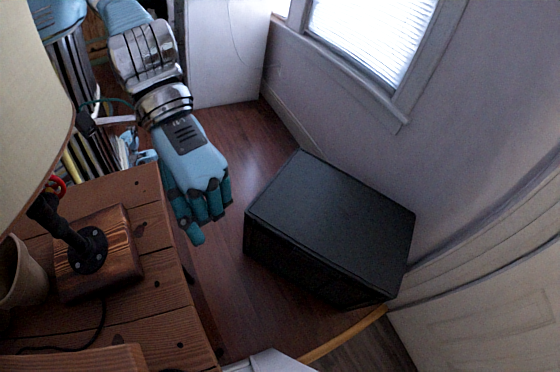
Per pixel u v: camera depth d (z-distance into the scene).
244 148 1.494
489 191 0.533
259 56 1.551
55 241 0.235
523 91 0.350
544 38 0.226
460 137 0.600
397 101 0.787
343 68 0.966
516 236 0.378
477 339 0.463
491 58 0.408
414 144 0.791
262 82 1.876
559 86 0.238
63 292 0.197
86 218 0.274
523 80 0.339
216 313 0.857
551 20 0.180
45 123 0.094
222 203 0.231
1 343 0.107
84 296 0.211
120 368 0.080
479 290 0.473
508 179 0.462
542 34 0.227
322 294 0.922
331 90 1.153
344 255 0.687
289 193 0.807
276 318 0.886
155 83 0.181
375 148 0.994
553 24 0.181
